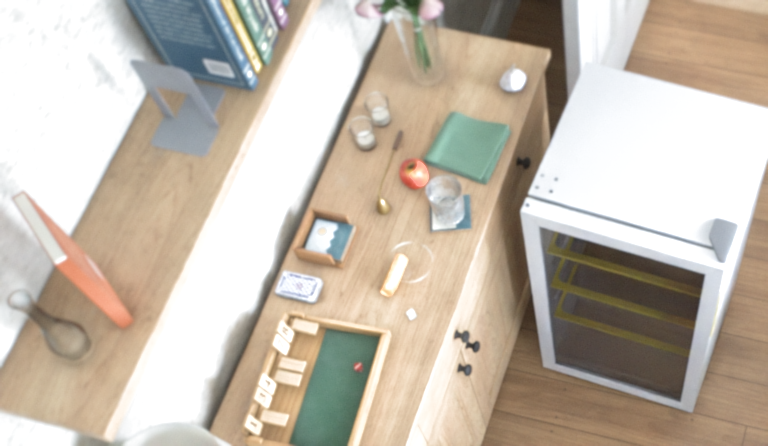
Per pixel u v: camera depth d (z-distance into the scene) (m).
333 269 2.136
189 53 1.516
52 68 1.359
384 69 2.329
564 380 2.923
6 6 1.254
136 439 1.610
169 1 1.410
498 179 2.208
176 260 1.458
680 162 2.167
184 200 1.496
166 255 1.462
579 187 2.151
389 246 2.153
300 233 2.119
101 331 1.419
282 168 2.083
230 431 2.006
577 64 2.692
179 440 1.699
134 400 1.755
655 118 2.211
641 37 3.377
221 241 1.913
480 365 2.508
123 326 1.416
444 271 2.127
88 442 1.652
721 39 3.364
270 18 1.580
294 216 2.193
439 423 2.248
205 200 1.495
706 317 2.289
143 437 1.619
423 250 2.147
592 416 2.879
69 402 1.380
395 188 2.207
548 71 3.336
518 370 2.939
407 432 1.995
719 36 3.369
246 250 2.018
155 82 1.470
